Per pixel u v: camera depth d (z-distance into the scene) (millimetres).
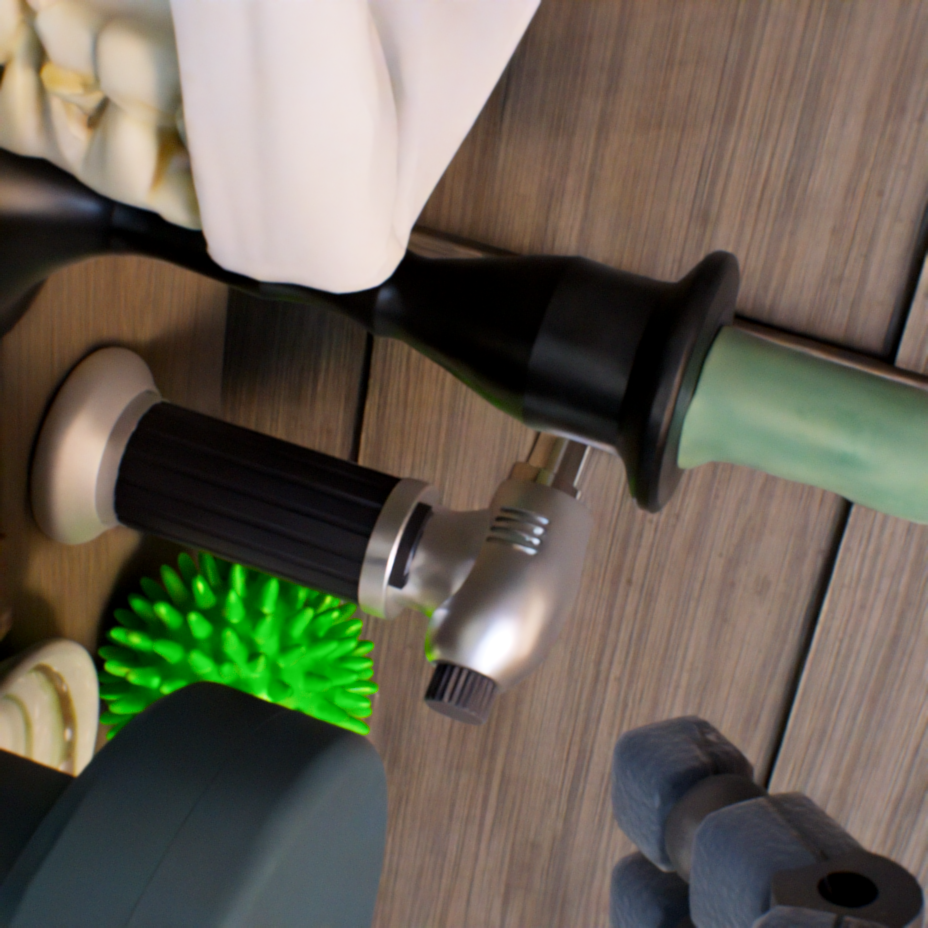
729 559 657
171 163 312
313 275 305
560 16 581
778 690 677
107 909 309
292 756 336
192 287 615
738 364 414
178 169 313
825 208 585
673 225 603
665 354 401
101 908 309
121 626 645
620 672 695
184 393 635
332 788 339
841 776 679
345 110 271
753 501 643
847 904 228
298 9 254
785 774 686
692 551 660
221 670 590
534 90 595
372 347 667
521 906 767
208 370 649
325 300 442
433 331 430
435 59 322
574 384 416
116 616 623
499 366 422
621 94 587
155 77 289
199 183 294
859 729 666
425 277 433
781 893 217
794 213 589
